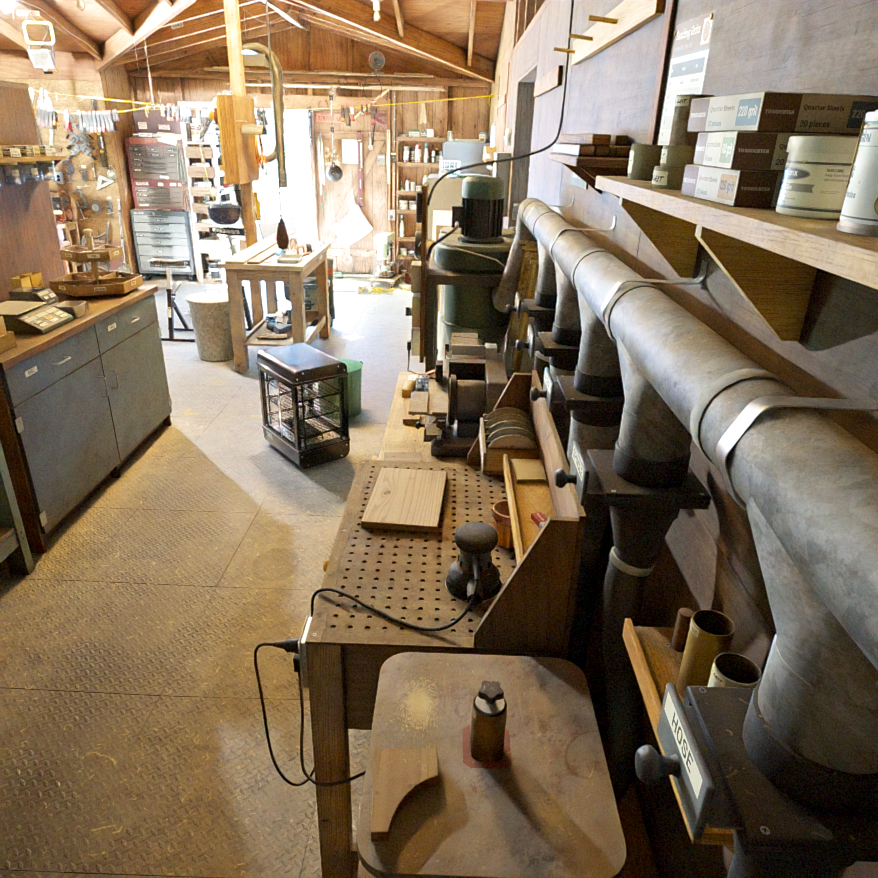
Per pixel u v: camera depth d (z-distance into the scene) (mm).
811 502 471
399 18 5946
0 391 2683
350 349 5980
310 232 10064
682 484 953
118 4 6157
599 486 960
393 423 2430
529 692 1100
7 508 2721
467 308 2976
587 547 1412
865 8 664
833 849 472
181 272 8347
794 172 544
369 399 4864
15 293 3422
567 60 2449
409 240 8697
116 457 3590
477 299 2951
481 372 2285
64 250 3601
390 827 867
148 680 2331
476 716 953
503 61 6000
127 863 1750
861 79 666
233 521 3295
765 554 523
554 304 1918
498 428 1766
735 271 733
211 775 1995
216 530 3216
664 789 1165
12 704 2218
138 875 1722
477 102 8156
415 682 1113
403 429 2382
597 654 1689
